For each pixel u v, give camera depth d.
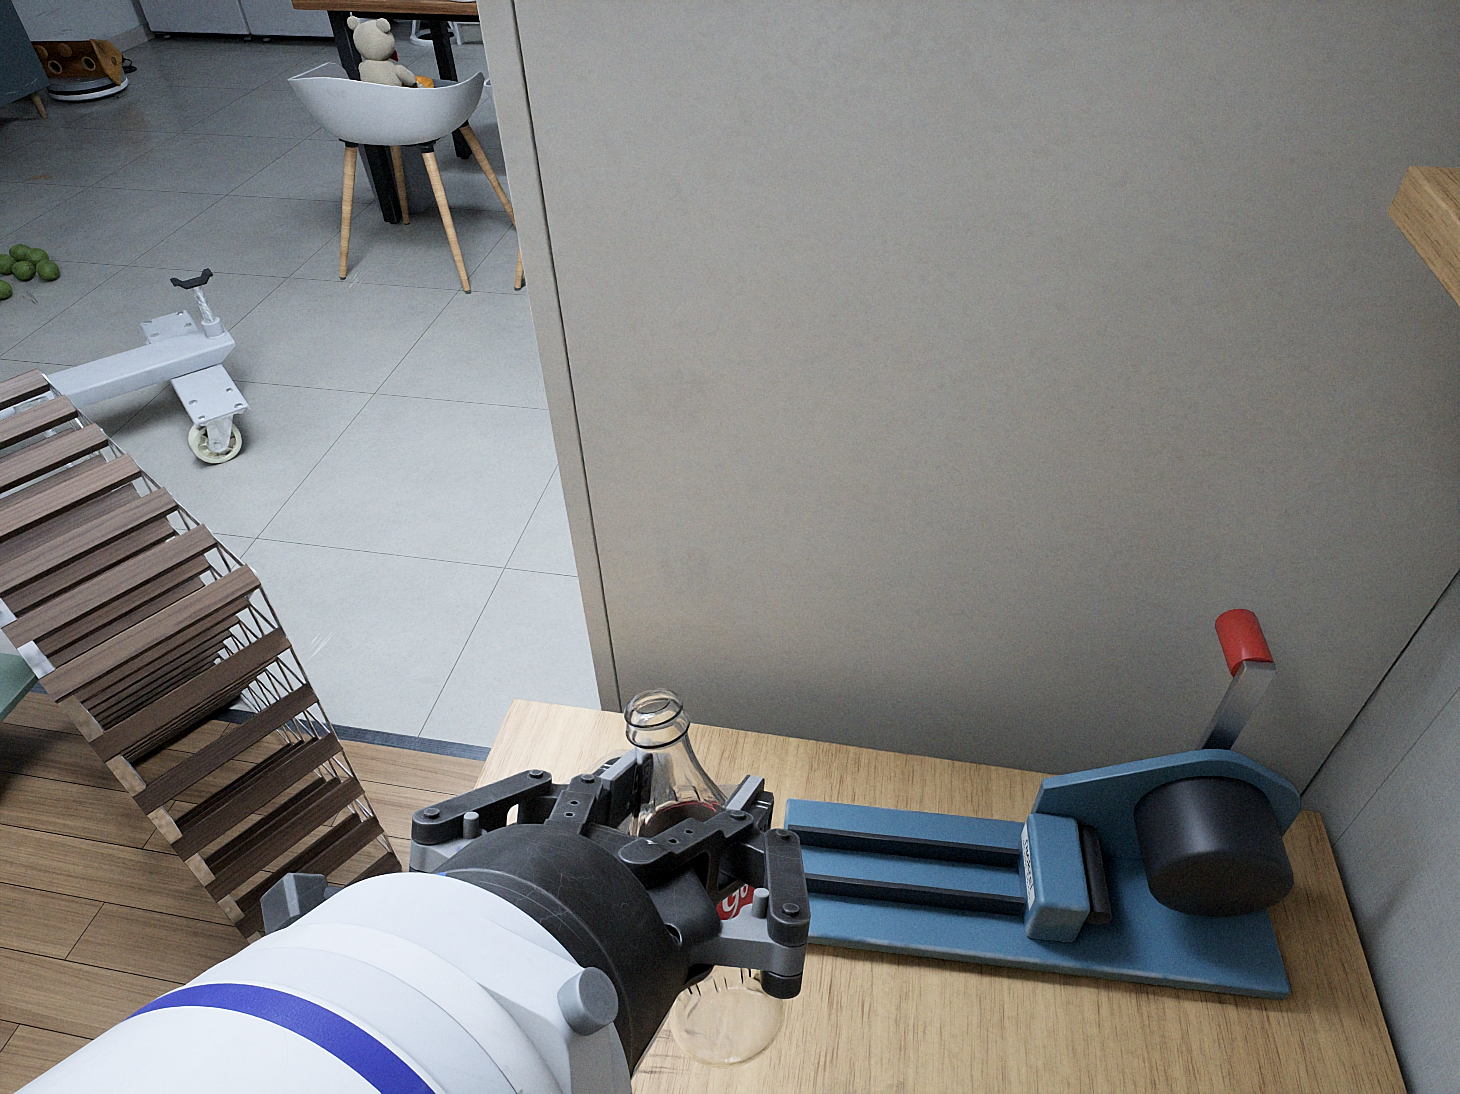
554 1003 0.181
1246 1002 0.556
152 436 2.469
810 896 0.591
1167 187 0.438
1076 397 0.519
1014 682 0.683
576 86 0.457
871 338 0.518
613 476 0.621
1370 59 0.390
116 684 1.258
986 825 0.625
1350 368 0.480
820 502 0.603
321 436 2.453
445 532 2.165
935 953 0.568
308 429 2.478
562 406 0.593
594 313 0.540
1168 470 0.540
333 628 1.952
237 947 1.461
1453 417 0.487
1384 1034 0.541
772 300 0.514
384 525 2.188
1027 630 0.645
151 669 1.282
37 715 1.801
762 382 0.551
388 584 2.044
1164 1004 0.556
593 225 0.504
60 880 1.550
